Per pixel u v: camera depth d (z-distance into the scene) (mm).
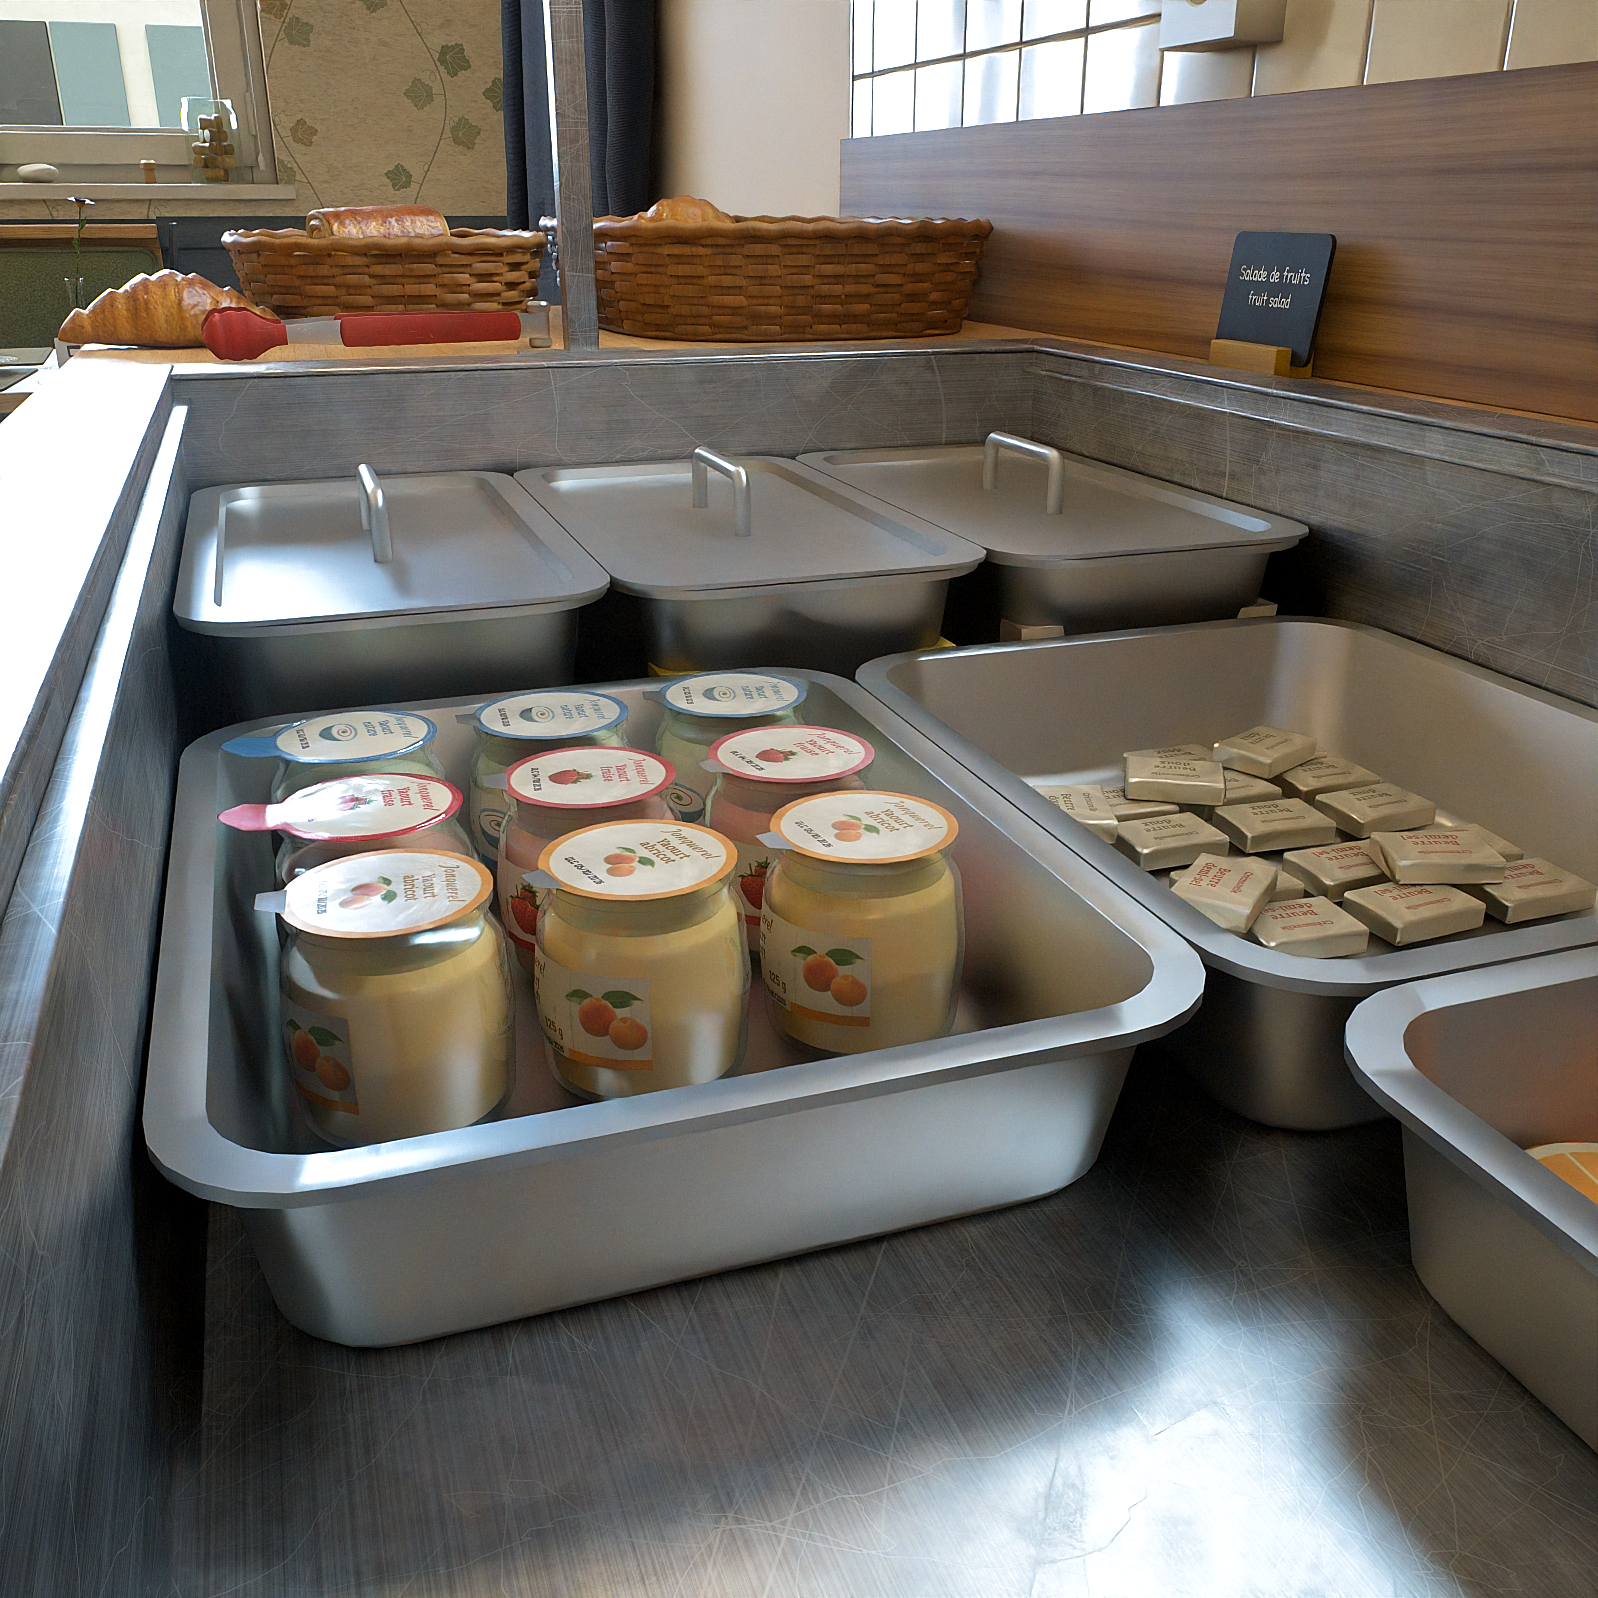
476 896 416
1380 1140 434
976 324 1219
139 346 1029
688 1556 300
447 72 3150
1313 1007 406
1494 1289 339
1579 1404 321
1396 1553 301
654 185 2216
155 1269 337
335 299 1042
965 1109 374
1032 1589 293
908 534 739
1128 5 1001
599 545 702
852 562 699
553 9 881
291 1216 325
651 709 625
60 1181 246
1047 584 705
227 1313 366
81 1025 284
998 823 486
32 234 2941
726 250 1023
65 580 376
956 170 1241
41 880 241
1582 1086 398
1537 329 699
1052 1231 395
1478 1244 340
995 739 682
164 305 995
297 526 776
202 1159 315
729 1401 339
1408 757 673
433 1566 298
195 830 480
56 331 3002
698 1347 355
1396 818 632
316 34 3046
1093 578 708
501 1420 334
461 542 740
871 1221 383
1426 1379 346
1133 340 1022
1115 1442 328
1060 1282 376
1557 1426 332
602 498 850
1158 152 967
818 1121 359
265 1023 474
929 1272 380
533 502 802
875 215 1411
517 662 630
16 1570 188
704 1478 319
